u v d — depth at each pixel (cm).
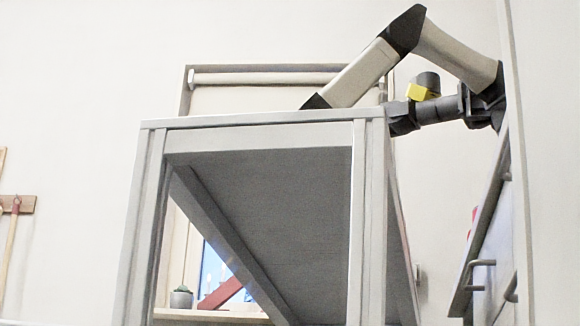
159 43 306.5
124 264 96.6
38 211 281.9
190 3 313.1
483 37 290.8
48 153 291.6
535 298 47.1
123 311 94.1
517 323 94.7
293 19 303.7
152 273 98.0
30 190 286.0
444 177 268.9
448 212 263.4
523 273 51.7
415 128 180.7
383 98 299.4
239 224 133.2
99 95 299.7
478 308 133.6
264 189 119.5
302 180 115.6
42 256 274.2
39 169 289.2
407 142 276.0
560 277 40.5
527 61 50.5
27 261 274.0
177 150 102.0
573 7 37.1
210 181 118.2
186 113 303.1
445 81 284.5
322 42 297.6
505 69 60.0
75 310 264.3
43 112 299.8
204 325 257.1
